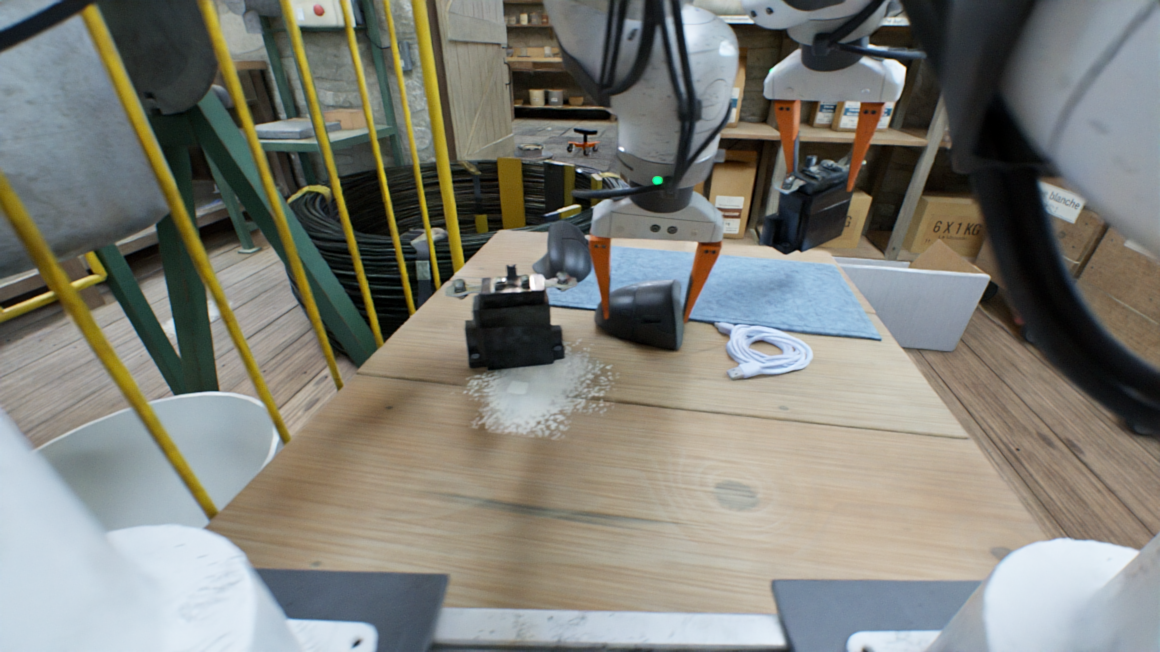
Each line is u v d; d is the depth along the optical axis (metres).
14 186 0.362
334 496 0.327
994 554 0.292
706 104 0.296
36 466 0.108
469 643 0.210
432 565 0.284
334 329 0.815
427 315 0.556
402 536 0.301
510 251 0.738
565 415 0.404
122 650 0.117
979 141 0.073
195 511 0.901
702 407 0.415
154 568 0.154
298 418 1.286
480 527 0.307
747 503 0.326
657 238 0.404
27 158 0.367
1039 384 1.446
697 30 0.273
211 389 0.990
